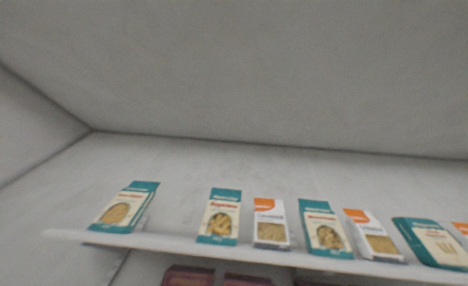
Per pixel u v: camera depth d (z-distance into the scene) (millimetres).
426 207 648
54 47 515
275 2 361
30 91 690
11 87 633
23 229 523
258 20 395
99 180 695
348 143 861
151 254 480
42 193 633
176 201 627
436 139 755
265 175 756
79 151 844
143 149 878
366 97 574
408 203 660
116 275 437
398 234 556
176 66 535
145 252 483
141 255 477
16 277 426
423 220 439
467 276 305
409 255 504
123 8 399
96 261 461
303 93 585
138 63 538
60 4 405
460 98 540
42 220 548
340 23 384
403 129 713
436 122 654
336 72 499
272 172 774
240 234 536
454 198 690
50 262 455
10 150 656
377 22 376
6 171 653
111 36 465
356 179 758
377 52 435
